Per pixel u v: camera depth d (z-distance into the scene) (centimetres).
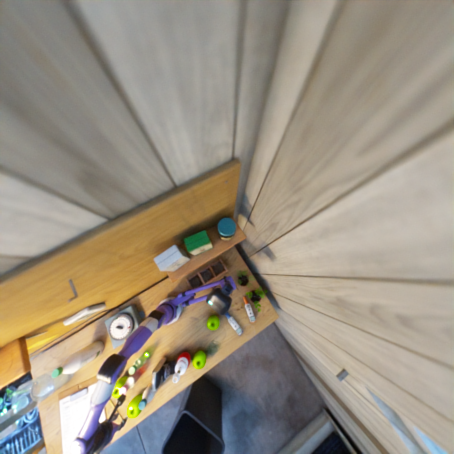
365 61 12.4
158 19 11.3
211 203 38.9
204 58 14.7
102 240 27.4
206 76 16.0
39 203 17.7
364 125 14.5
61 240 24.3
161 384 78.3
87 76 11.7
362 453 108.2
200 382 138.5
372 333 29.6
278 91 20.5
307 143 20.8
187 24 12.2
